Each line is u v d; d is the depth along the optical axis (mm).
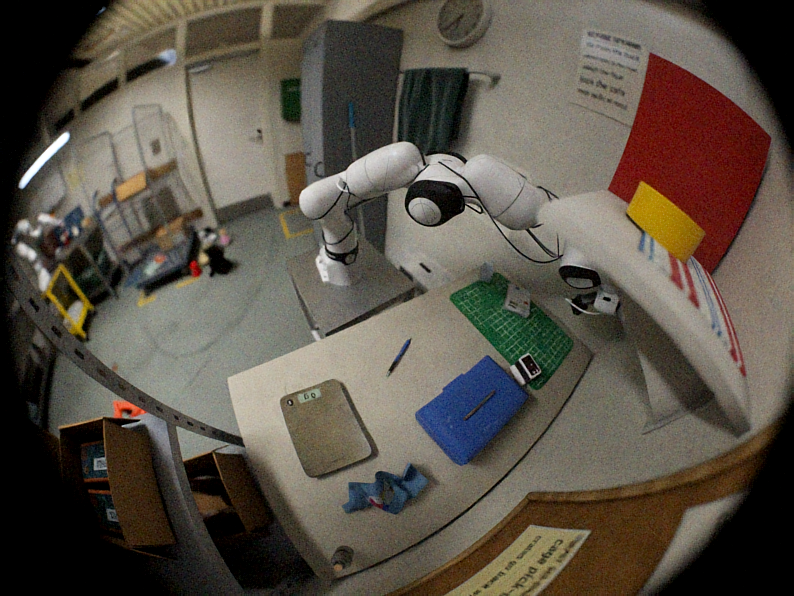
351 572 185
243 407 435
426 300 783
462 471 399
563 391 554
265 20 974
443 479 384
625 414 225
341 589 129
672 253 142
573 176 572
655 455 97
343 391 526
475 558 140
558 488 206
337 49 731
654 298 96
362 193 528
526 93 561
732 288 95
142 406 160
